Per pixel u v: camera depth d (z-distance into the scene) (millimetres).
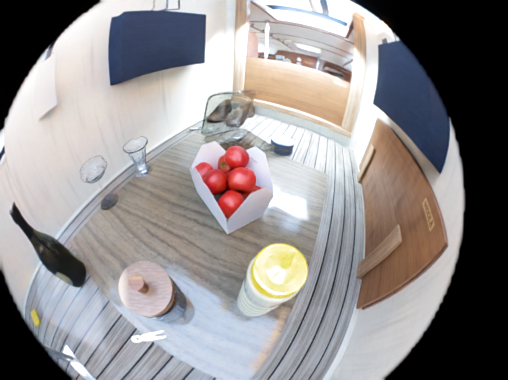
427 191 141
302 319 294
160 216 479
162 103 691
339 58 1987
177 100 764
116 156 599
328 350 221
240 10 514
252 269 182
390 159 347
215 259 400
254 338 270
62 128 311
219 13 546
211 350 249
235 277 370
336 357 200
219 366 221
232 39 742
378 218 366
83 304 263
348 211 510
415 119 128
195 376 199
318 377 167
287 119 1001
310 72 695
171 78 648
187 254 405
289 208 511
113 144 560
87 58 235
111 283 326
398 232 224
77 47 152
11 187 138
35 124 184
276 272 166
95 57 263
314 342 246
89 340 192
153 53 391
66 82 224
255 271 173
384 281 217
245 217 427
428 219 126
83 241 393
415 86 78
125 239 419
